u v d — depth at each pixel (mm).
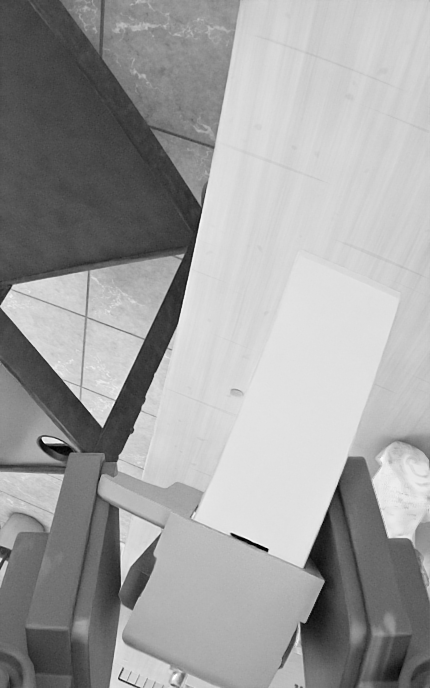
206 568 103
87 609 94
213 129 1376
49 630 90
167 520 107
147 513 108
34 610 93
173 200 1308
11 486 3225
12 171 1444
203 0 1153
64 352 2247
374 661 83
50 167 1390
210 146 1416
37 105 1277
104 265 1538
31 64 1205
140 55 1312
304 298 108
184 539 104
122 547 3173
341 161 369
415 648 88
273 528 104
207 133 1391
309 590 99
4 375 1083
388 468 502
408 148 340
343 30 307
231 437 107
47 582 97
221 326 526
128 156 1282
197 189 1522
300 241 429
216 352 552
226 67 1247
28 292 2090
